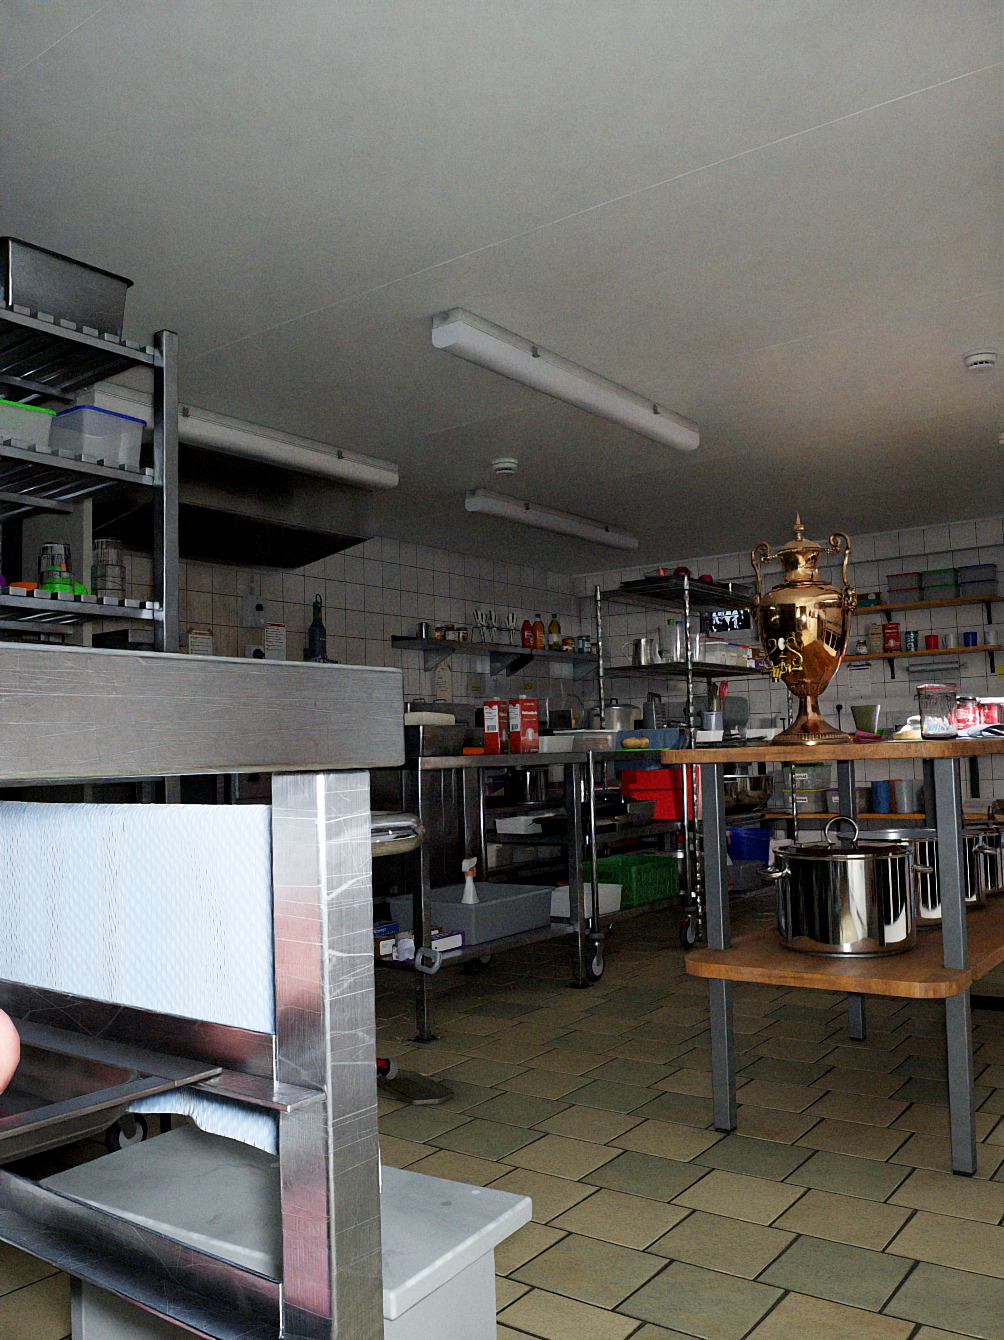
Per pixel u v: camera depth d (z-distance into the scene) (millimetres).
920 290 3238
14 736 310
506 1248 1892
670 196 2649
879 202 2697
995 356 3738
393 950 3427
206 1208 882
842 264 3051
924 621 6905
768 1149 2322
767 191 2634
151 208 2624
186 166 2441
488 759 3620
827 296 3272
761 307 3346
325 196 2601
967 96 2243
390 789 5634
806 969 2201
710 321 3449
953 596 6805
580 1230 1956
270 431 4414
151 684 349
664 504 6048
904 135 2392
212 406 4134
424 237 2829
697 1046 3160
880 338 3625
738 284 3173
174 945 595
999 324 3517
